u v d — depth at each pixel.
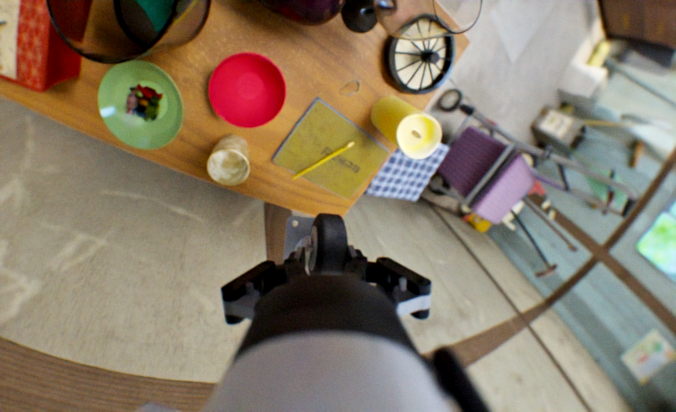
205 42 0.312
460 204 1.641
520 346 0.542
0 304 0.103
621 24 0.909
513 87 1.202
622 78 1.042
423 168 0.757
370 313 0.068
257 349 0.053
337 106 0.422
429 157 0.739
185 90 0.340
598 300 0.864
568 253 1.150
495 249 1.503
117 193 0.311
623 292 0.751
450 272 0.757
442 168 1.032
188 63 0.320
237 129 0.399
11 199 0.175
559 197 1.336
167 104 0.338
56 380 0.098
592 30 1.107
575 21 1.036
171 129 0.342
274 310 0.074
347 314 0.065
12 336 0.095
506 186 0.796
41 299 0.139
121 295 0.206
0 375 0.065
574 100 1.231
